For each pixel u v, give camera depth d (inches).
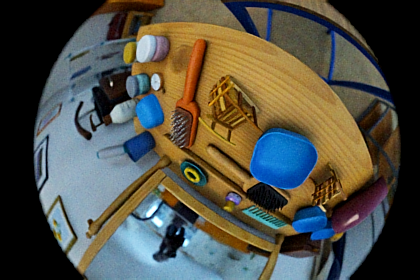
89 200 7.66
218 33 4.66
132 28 27.66
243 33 4.15
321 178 6.32
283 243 11.55
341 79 14.96
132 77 7.65
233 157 9.69
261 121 6.89
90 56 17.49
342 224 3.94
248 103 6.67
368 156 2.85
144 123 10.87
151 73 8.79
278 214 10.41
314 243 8.24
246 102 6.70
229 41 4.80
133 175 13.88
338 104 3.57
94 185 9.41
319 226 6.96
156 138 14.57
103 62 29.96
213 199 13.99
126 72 18.85
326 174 5.93
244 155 9.01
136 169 14.68
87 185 8.58
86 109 15.14
